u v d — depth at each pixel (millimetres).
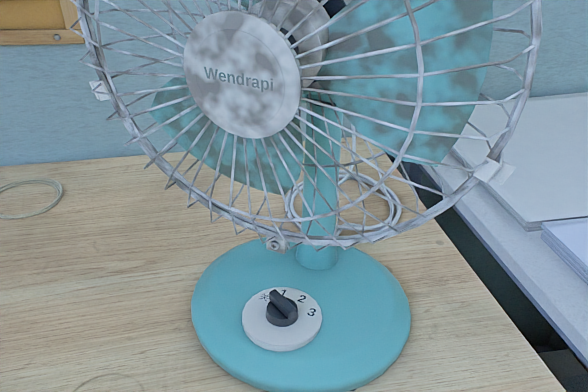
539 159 749
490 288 1170
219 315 510
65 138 799
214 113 335
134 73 351
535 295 576
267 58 302
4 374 496
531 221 634
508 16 273
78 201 712
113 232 660
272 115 319
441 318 556
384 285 547
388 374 498
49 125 785
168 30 749
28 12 698
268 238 441
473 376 500
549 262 601
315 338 488
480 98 915
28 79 747
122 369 499
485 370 506
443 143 351
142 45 753
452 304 572
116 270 605
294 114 316
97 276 597
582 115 862
